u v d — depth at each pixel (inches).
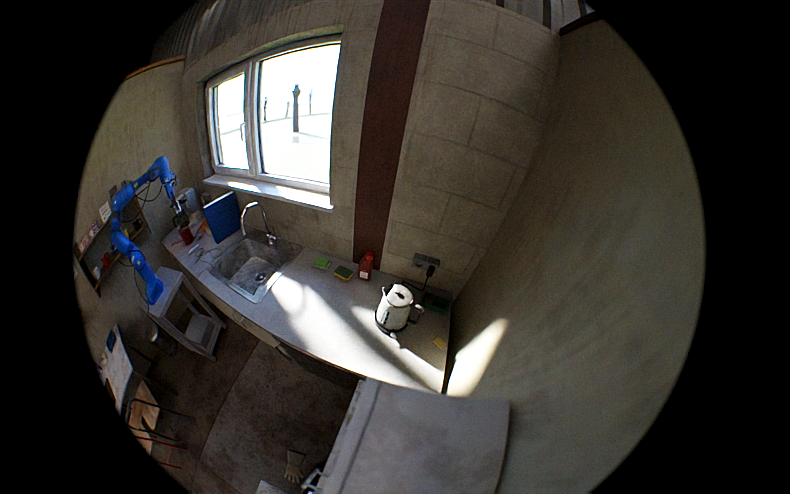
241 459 20.75
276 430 34.92
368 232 40.60
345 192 35.86
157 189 31.10
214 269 36.71
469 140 24.32
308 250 48.13
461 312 38.71
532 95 16.38
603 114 6.59
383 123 26.09
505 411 11.28
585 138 10.25
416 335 35.40
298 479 22.59
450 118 23.06
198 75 19.02
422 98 22.16
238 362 48.12
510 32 10.57
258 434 31.36
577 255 11.64
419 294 43.23
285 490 17.43
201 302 42.44
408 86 21.42
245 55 18.96
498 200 28.66
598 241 9.20
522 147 22.05
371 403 11.89
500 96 18.50
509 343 18.15
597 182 9.40
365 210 37.35
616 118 5.07
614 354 4.77
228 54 16.81
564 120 13.39
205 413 27.41
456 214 32.66
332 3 11.52
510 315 20.33
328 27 15.71
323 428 40.08
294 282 39.96
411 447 9.20
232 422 30.49
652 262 3.48
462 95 20.29
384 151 29.08
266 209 44.74
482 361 22.28
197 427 20.89
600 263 8.65
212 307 59.95
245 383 43.47
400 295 31.62
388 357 31.30
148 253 31.91
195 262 35.99
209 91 26.35
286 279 40.10
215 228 40.50
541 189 19.46
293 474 23.59
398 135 26.83
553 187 16.74
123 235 13.05
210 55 15.31
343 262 47.06
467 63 16.75
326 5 11.77
